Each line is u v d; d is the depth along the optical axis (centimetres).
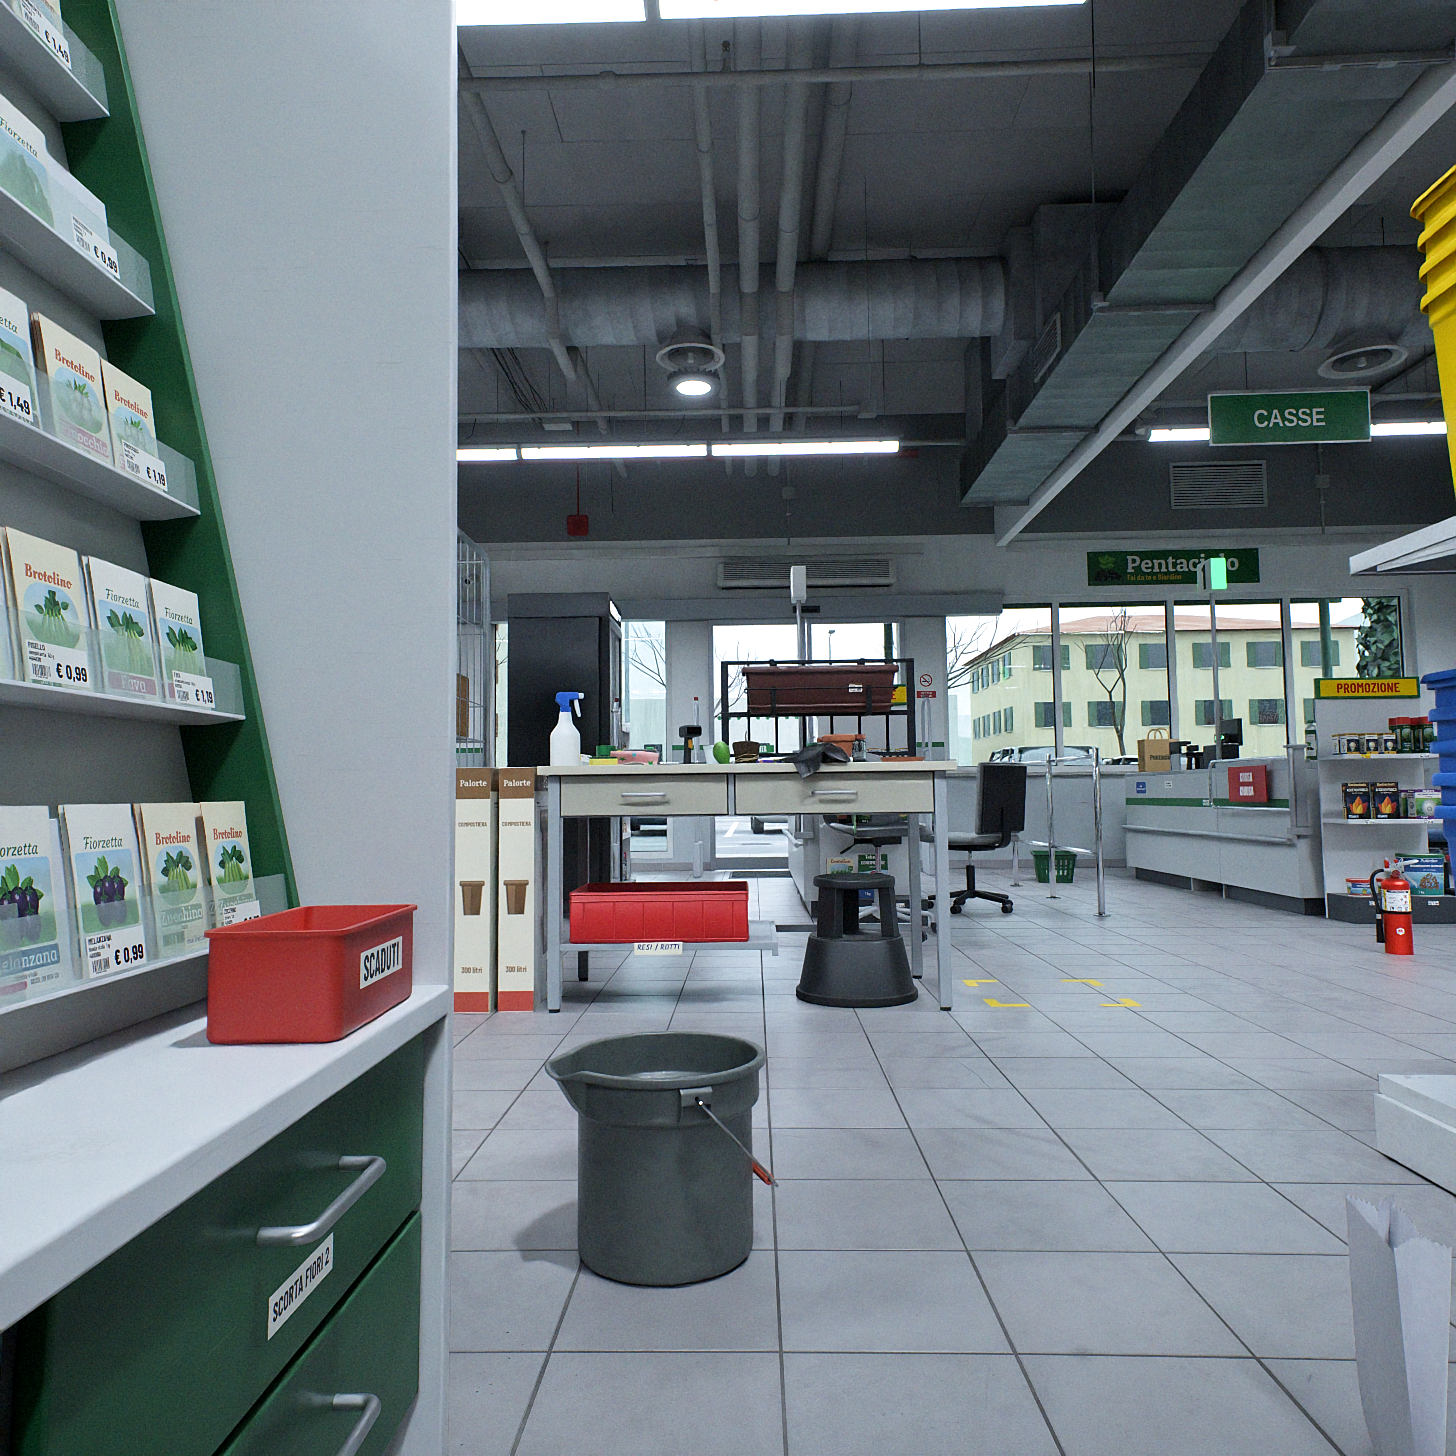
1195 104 418.2
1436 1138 190.8
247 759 110.8
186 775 110.4
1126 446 1011.9
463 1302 150.5
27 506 94.6
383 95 117.3
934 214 671.0
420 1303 108.2
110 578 96.3
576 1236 171.9
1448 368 212.5
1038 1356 134.6
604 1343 138.8
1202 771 722.1
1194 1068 271.9
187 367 114.2
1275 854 624.1
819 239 661.3
